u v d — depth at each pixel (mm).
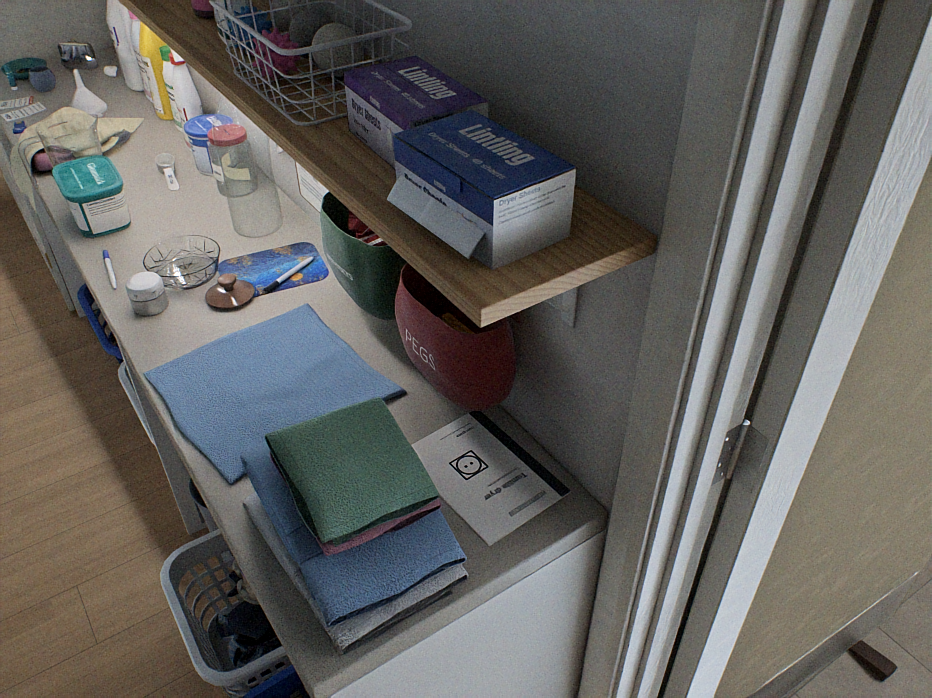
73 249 1595
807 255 824
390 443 981
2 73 2293
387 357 1345
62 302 2929
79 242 1615
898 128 706
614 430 1017
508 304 738
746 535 1076
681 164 731
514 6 873
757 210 743
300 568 929
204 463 1165
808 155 742
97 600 1990
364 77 936
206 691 1813
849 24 667
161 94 2006
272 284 1483
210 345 1360
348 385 1286
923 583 2028
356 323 1415
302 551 924
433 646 1019
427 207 802
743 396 950
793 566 1272
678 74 716
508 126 965
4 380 2607
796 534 1190
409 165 815
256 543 1058
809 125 693
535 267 771
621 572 1104
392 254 1207
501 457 1168
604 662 1256
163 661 1868
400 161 827
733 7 625
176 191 1773
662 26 711
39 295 2962
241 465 1155
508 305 739
